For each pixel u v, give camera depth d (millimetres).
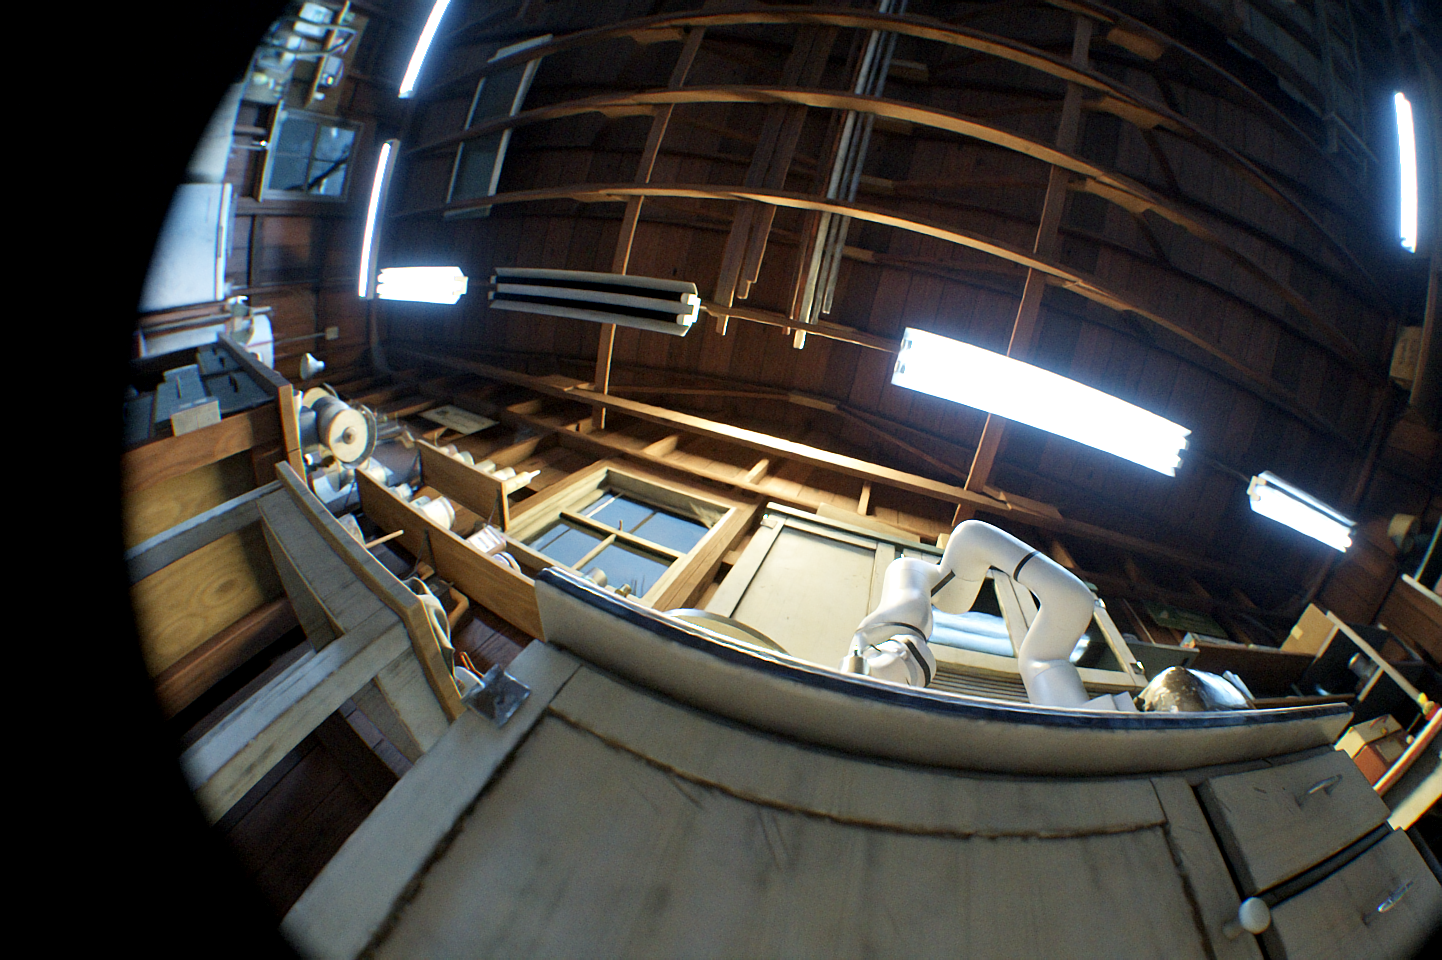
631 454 2120
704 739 252
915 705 284
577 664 269
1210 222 2081
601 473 1845
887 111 1604
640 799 196
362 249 1666
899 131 2768
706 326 3269
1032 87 2244
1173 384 2528
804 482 2622
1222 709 399
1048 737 278
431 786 122
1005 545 634
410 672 300
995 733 278
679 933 122
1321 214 1552
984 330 3050
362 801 285
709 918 137
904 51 2581
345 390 1678
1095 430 1429
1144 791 252
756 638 401
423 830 96
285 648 356
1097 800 247
